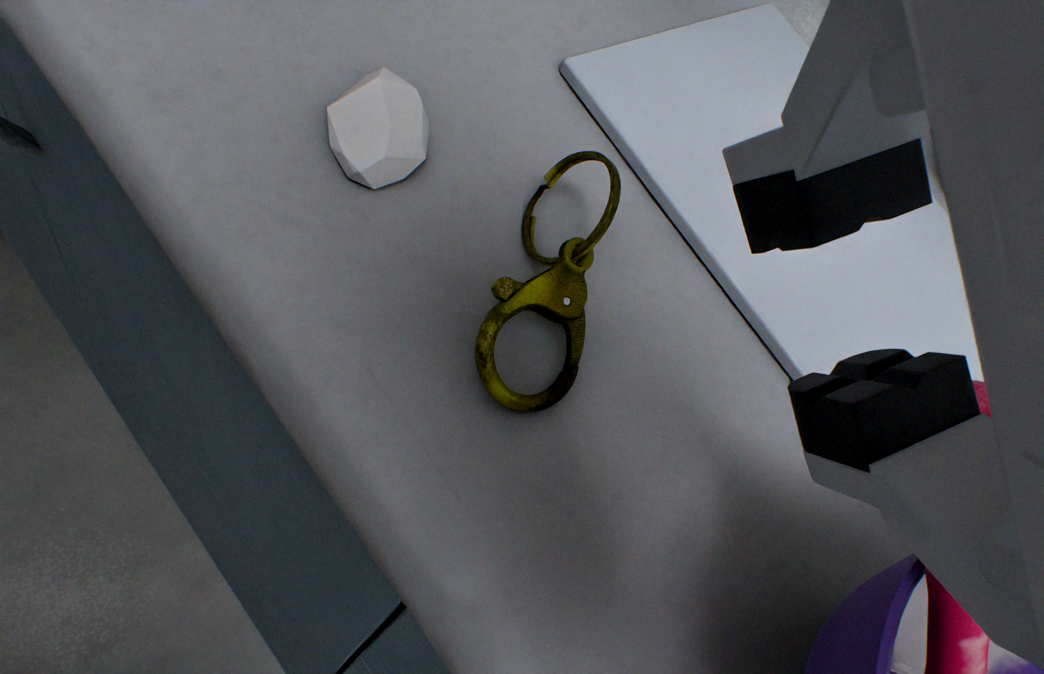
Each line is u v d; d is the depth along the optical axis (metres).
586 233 0.280
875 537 0.269
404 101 0.264
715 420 0.266
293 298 0.231
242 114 0.251
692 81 0.323
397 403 0.229
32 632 0.912
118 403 0.855
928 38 0.055
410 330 0.240
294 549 0.452
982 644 0.179
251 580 0.689
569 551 0.228
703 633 0.232
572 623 0.220
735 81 0.333
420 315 0.243
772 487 0.263
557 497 0.234
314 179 0.250
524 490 0.231
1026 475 0.062
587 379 0.255
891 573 0.193
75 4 0.247
